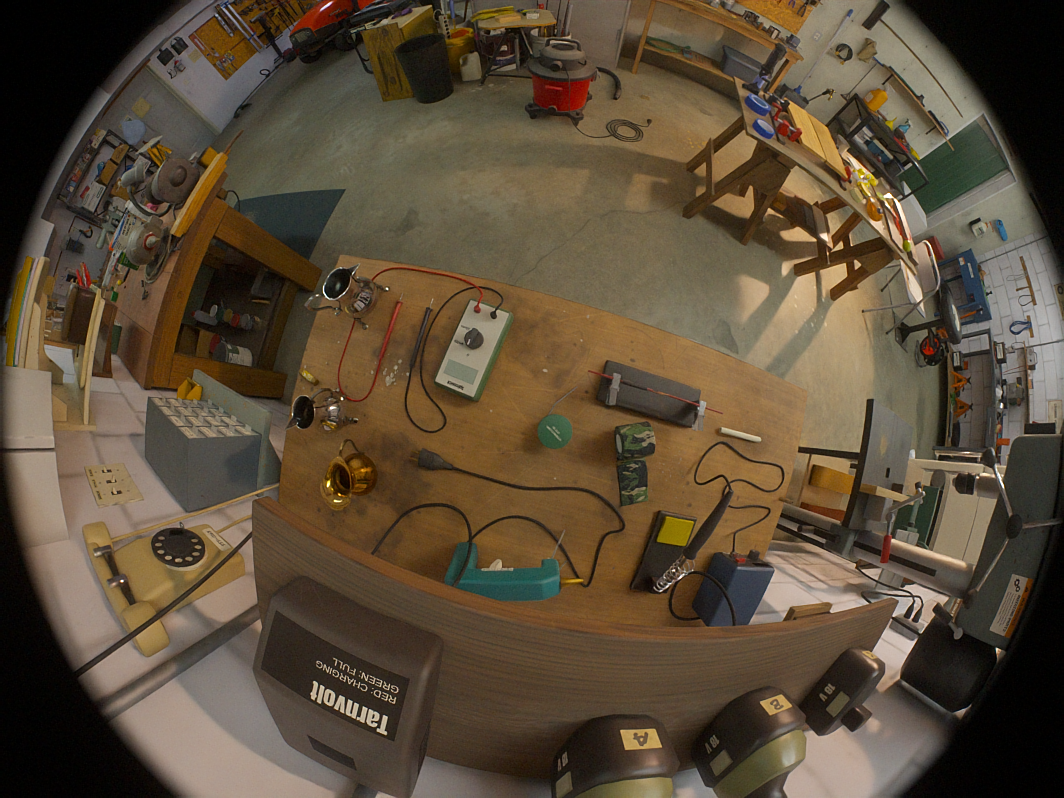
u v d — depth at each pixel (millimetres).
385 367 502
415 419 497
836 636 147
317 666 95
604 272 1413
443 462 482
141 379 481
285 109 1540
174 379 637
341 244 1425
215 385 480
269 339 1209
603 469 494
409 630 139
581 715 147
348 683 95
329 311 508
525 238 1422
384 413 498
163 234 451
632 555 486
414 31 982
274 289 1184
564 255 1417
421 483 492
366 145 1471
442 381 467
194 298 1120
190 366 715
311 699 80
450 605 153
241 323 1071
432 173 1448
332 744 73
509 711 147
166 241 488
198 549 198
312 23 888
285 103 1550
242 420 476
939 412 1378
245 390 1081
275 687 76
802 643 148
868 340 1407
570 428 467
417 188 1442
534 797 115
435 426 497
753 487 491
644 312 1403
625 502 489
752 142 1488
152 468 281
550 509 490
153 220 386
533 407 499
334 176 1458
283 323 1280
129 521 146
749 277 1418
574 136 1465
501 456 495
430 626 152
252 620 193
